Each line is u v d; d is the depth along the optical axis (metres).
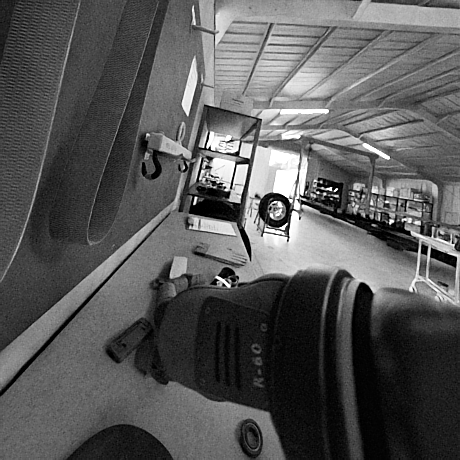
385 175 11.416
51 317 0.327
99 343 0.333
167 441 0.236
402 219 9.388
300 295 0.064
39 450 0.209
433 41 2.621
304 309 0.059
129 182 0.488
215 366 0.075
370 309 0.057
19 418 0.228
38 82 0.148
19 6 0.146
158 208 0.860
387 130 7.235
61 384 0.267
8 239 0.142
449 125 5.482
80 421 0.237
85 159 0.233
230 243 0.912
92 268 0.401
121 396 0.269
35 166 0.148
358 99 5.014
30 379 0.266
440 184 8.683
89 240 0.259
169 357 0.086
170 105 0.688
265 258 2.697
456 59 3.305
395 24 1.940
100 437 0.222
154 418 0.254
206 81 1.569
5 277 0.215
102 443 0.218
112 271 0.540
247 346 0.073
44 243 0.260
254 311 0.079
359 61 3.195
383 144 8.288
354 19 1.866
